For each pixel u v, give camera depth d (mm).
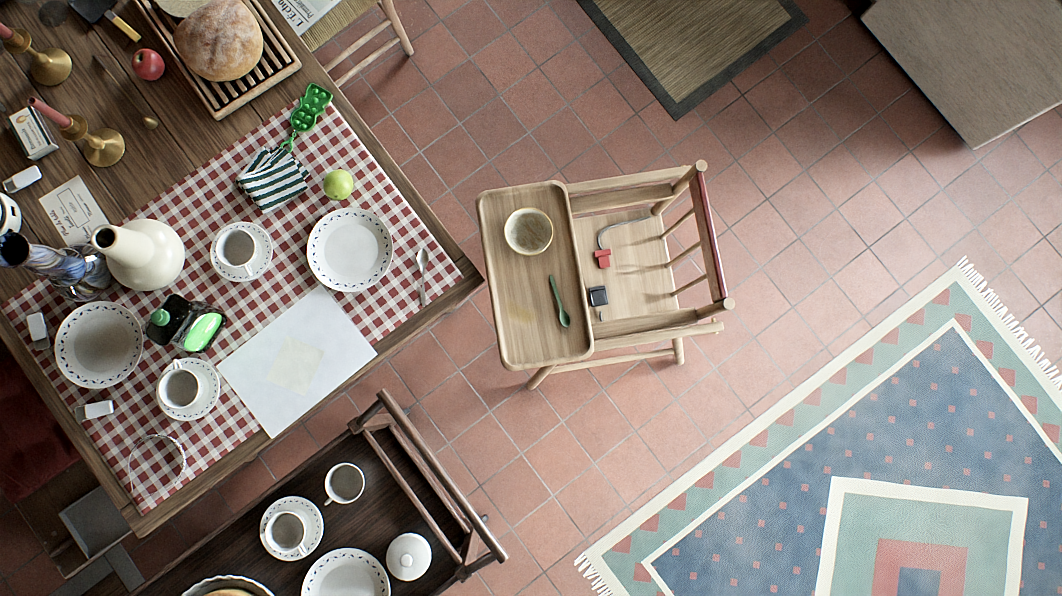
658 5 2722
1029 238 2640
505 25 2705
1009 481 2523
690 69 2692
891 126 2684
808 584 2466
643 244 2036
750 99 2687
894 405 2549
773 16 2725
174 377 1745
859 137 2676
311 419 2508
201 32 1758
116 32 1887
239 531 1802
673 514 2487
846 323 2587
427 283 1819
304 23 2210
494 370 2542
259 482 2478
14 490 1993
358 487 1810
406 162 2631
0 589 2418
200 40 1759
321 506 1814
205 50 1764
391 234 1833
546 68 2687
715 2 2728
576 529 2479
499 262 1810
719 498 2496
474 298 2573
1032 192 2663
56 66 1853
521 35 2701
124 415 1763
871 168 2662
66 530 2015
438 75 2675
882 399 2550
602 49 2701
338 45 2683
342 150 1858
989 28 2259
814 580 2468
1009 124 2423
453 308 2523
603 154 2649
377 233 1820
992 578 2480
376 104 2657
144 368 1779
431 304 1813
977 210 2650
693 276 2598
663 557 2468
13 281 1800
